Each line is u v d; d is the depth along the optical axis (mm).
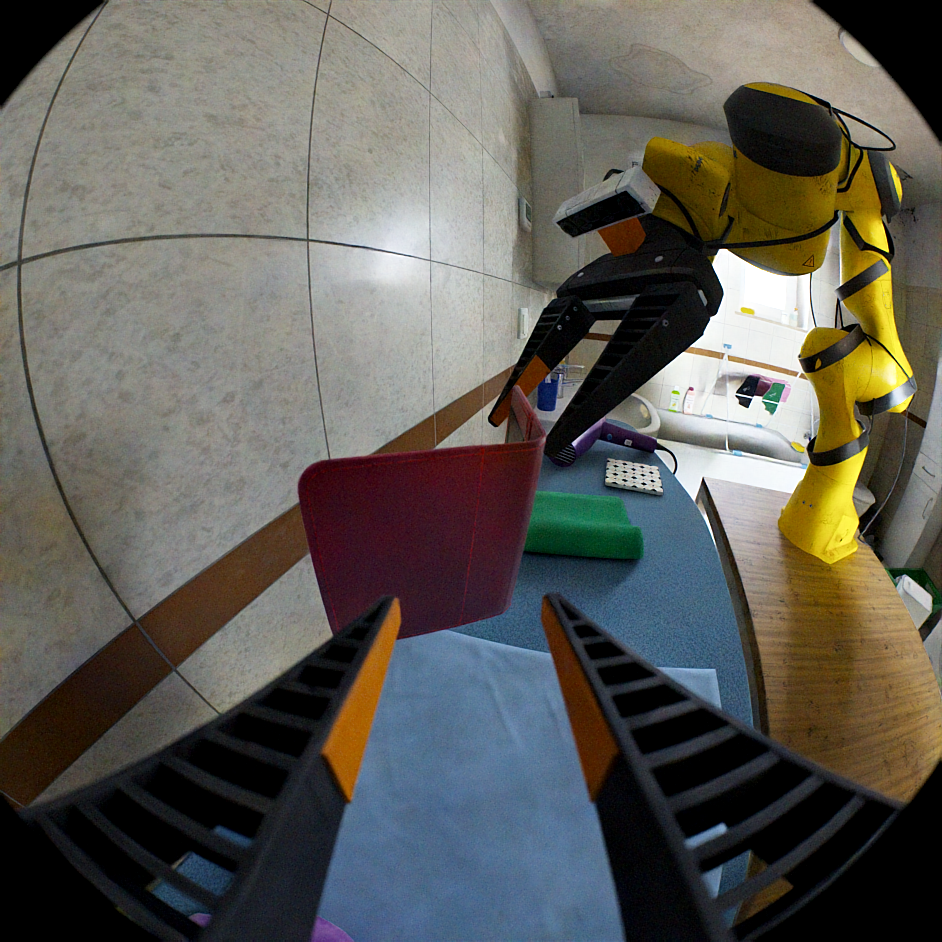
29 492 68
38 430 72
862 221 172
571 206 204
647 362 164
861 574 287
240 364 185
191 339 149
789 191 114
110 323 101
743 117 96
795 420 1691
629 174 149
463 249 453
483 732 195
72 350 84
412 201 313
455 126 349
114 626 109
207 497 175
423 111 277
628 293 205
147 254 107
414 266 347
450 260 423
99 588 104
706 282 145
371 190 252
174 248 121
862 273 213
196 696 155
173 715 133
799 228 132
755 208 155
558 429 180
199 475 169
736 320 1684
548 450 183
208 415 170
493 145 483
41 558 72
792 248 151
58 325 73
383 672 73
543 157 720
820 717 140
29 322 57
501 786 154
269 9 66
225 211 141
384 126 234
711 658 222
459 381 521
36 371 67
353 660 62
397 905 68
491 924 55
